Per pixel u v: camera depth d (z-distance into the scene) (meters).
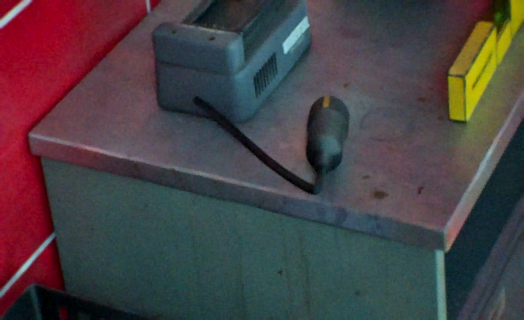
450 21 1.362
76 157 1.279
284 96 1.291
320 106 1.196
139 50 1.396
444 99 1.252
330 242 1.177
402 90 1.273
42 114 1.324
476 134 1.202
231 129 1.224
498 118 1.217
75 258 1.350
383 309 1.180
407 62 1.311
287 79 1.315
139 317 1.215
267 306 1.248
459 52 1.229
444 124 1.220
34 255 1.345
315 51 1.349
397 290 1.163
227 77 1.246
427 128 1.219
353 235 1.161
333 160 1.173
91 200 1.303
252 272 1.238
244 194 1.194
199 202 1.234
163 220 1.266
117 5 1.414
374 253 1.158
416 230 1.117
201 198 1.230
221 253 1.248
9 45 1.266
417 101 1.255
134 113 1.302
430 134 1.211
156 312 1.326
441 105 1.245
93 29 1.381
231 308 1.272
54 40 1.326
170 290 1.302
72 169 1.298
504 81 1.263
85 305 1.244
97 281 1.349
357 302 1.191
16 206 1.307
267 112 1.273
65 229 1.339
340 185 1.168
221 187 1.204
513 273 1.373
